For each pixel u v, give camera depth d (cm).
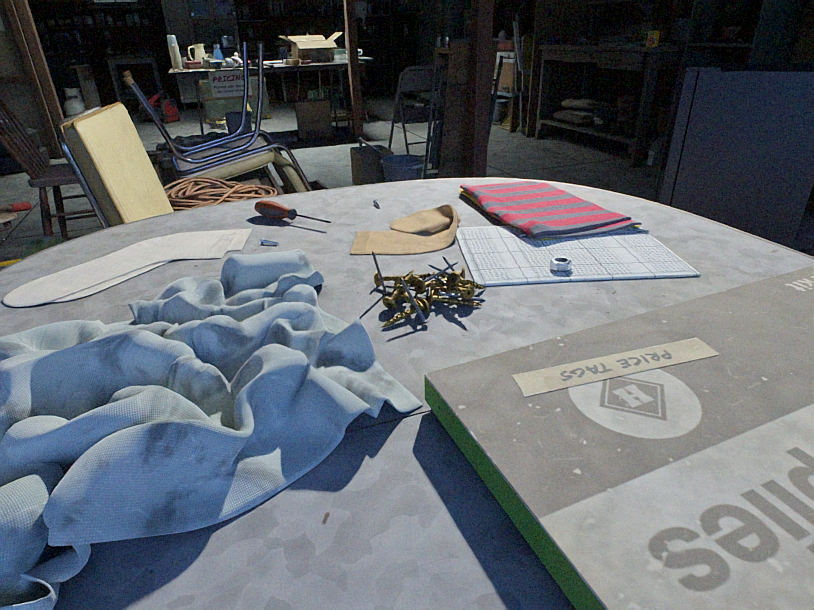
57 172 250.8
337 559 27.1
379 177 360.8
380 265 61.1
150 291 56.6
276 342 42.7
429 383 36.0
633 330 40.9
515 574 26.1
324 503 30.4
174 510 28.9
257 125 215.8
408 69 336.0
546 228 65.4
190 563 27.1
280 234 71.6
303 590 25.7
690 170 222.5
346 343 42.9
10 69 460.7
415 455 33.6
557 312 49.9
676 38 385.4
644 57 372.7
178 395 32.7
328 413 34.6
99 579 26.5
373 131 583.0
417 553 27.3
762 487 26.8
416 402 38.2
